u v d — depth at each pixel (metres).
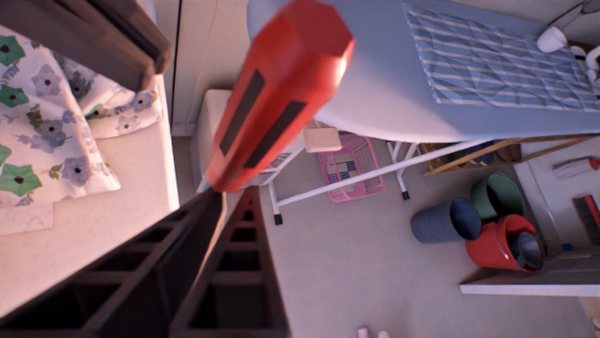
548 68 0.866
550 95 0.810
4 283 0.282
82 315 0.061
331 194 1.475
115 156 0.356
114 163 0.353
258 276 0.060
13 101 0.318
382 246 1.504
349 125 0.490
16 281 0.286
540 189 2.079
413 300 1.475
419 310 1.471
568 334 1.857
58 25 0.060
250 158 0.073
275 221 1.297
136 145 0.370
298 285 1.266
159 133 0.386
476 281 1.650
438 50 0.656
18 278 0.287
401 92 0.565
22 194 0.299
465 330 1.545
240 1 0.704
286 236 1.315
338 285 1.340
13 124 0.306
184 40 0.781
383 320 1.374
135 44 0.070
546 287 1.260
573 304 1.972
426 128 0.561
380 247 1.497
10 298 0.280
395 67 0.582
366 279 1.407
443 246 1.671
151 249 0.071
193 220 0.087
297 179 1.430
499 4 0.928
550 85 0.833
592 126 0.869
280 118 0.057
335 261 1.372
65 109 0.322
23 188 0.298
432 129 0.567
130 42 0.067
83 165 0.317
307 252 1.330
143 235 0.077
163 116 0.397
